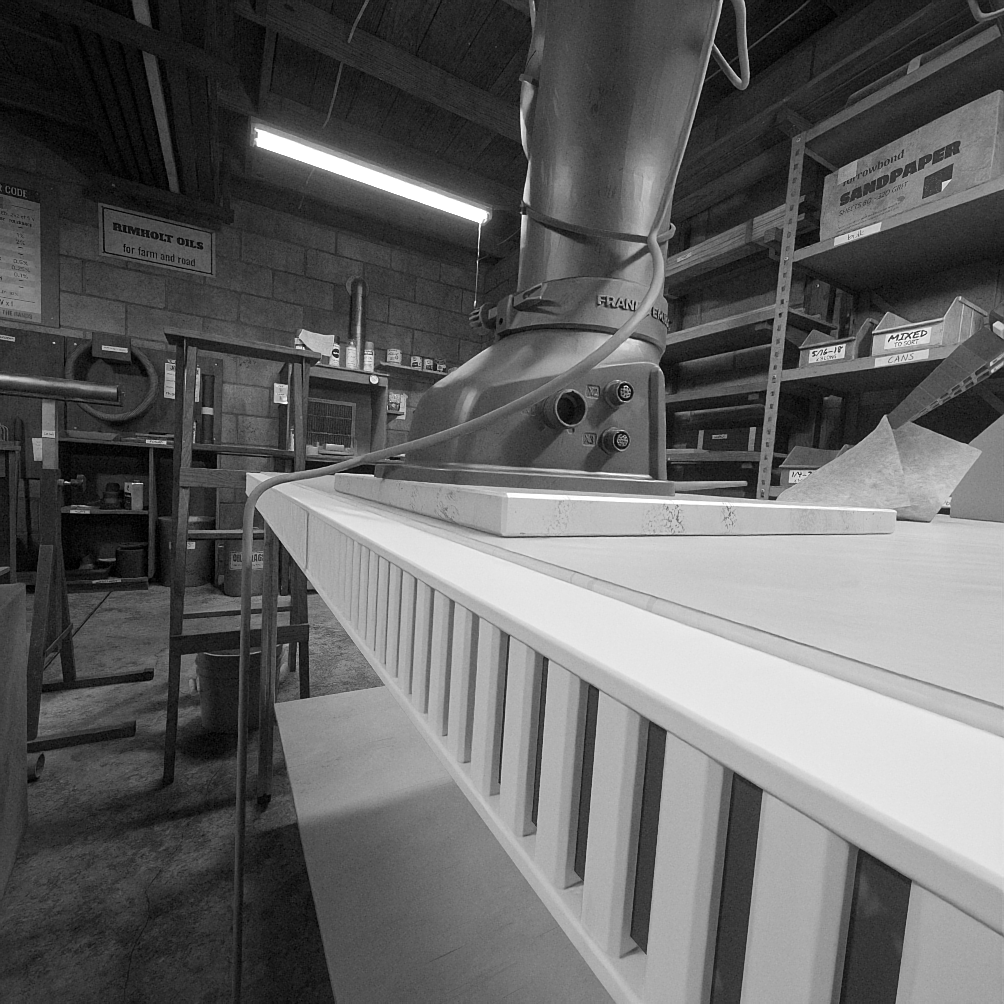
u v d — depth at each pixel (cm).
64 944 78.9
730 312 210.4
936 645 7.8
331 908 63.2
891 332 120.9
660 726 6.0
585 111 30.8
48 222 278.1
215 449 148.4
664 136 31.7
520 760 8.9
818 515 28.1
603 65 29.5
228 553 284.3
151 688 167.3
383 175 242.1
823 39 179.2
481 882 68.6
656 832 6.5
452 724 11.4
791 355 187.2
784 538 24.9
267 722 113.5
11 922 82.0
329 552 24.4
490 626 9.9
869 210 130.3
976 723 5.7
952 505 82.8
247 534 29.0
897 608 10.3
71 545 296.3
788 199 142.5
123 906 86.2
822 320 164.5
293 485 57.4
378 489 31.9
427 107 250.3
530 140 42.8
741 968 5.4
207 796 115.5
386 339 377.4
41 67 239.9
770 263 183.8
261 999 72.6
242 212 323.9
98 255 290.7
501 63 221.0
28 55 233.0
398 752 99.0
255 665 143.6
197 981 74.6
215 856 98.3
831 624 8.6
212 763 128.2
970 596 12.1
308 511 29.8
